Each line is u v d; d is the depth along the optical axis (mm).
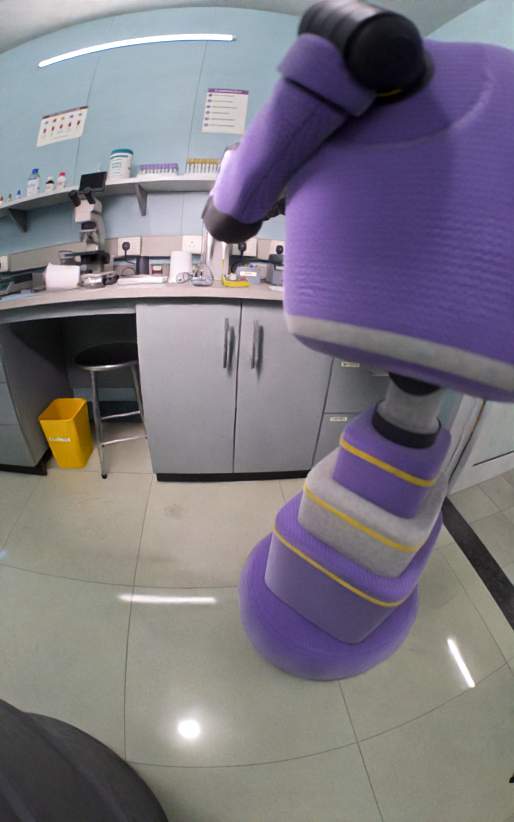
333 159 242
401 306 259
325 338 337
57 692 391
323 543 539
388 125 195
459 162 164
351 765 313
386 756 320
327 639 560
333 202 264
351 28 90
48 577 727
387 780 245
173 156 1053
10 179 865
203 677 561
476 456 1212
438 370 262
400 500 446
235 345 980
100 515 1038
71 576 762
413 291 245
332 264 293
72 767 130
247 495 1263
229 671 588
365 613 471
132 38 576
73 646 544
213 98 913
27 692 344
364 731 408
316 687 551
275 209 692
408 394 435
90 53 565
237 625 729
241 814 180
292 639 563
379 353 297
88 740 278
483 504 1232
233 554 977
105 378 1497
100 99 780
